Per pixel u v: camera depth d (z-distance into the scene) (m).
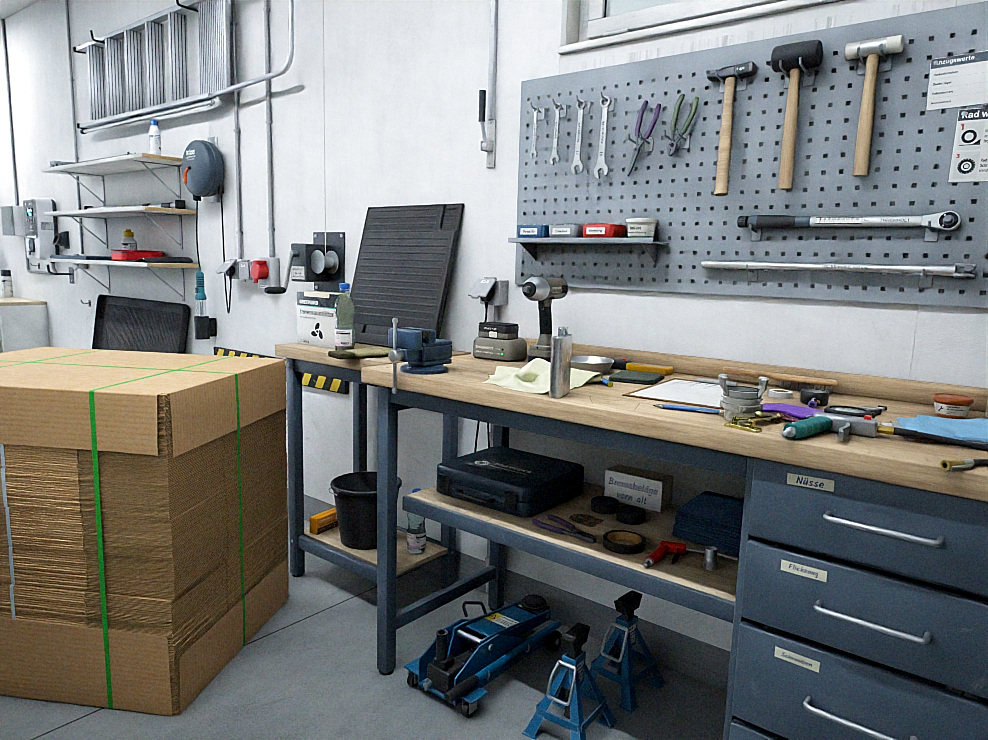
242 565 2.079
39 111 4.546
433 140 2.434
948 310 1.540
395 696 1.898
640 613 2.111
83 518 1.743
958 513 1.060
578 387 1.655
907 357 1.599
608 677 1.921
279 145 2.986
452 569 2.524
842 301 1.672
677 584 1.453
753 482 1.252
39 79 4.493
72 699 1.821
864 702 1.173
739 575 1.308
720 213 1.819
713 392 1.618
